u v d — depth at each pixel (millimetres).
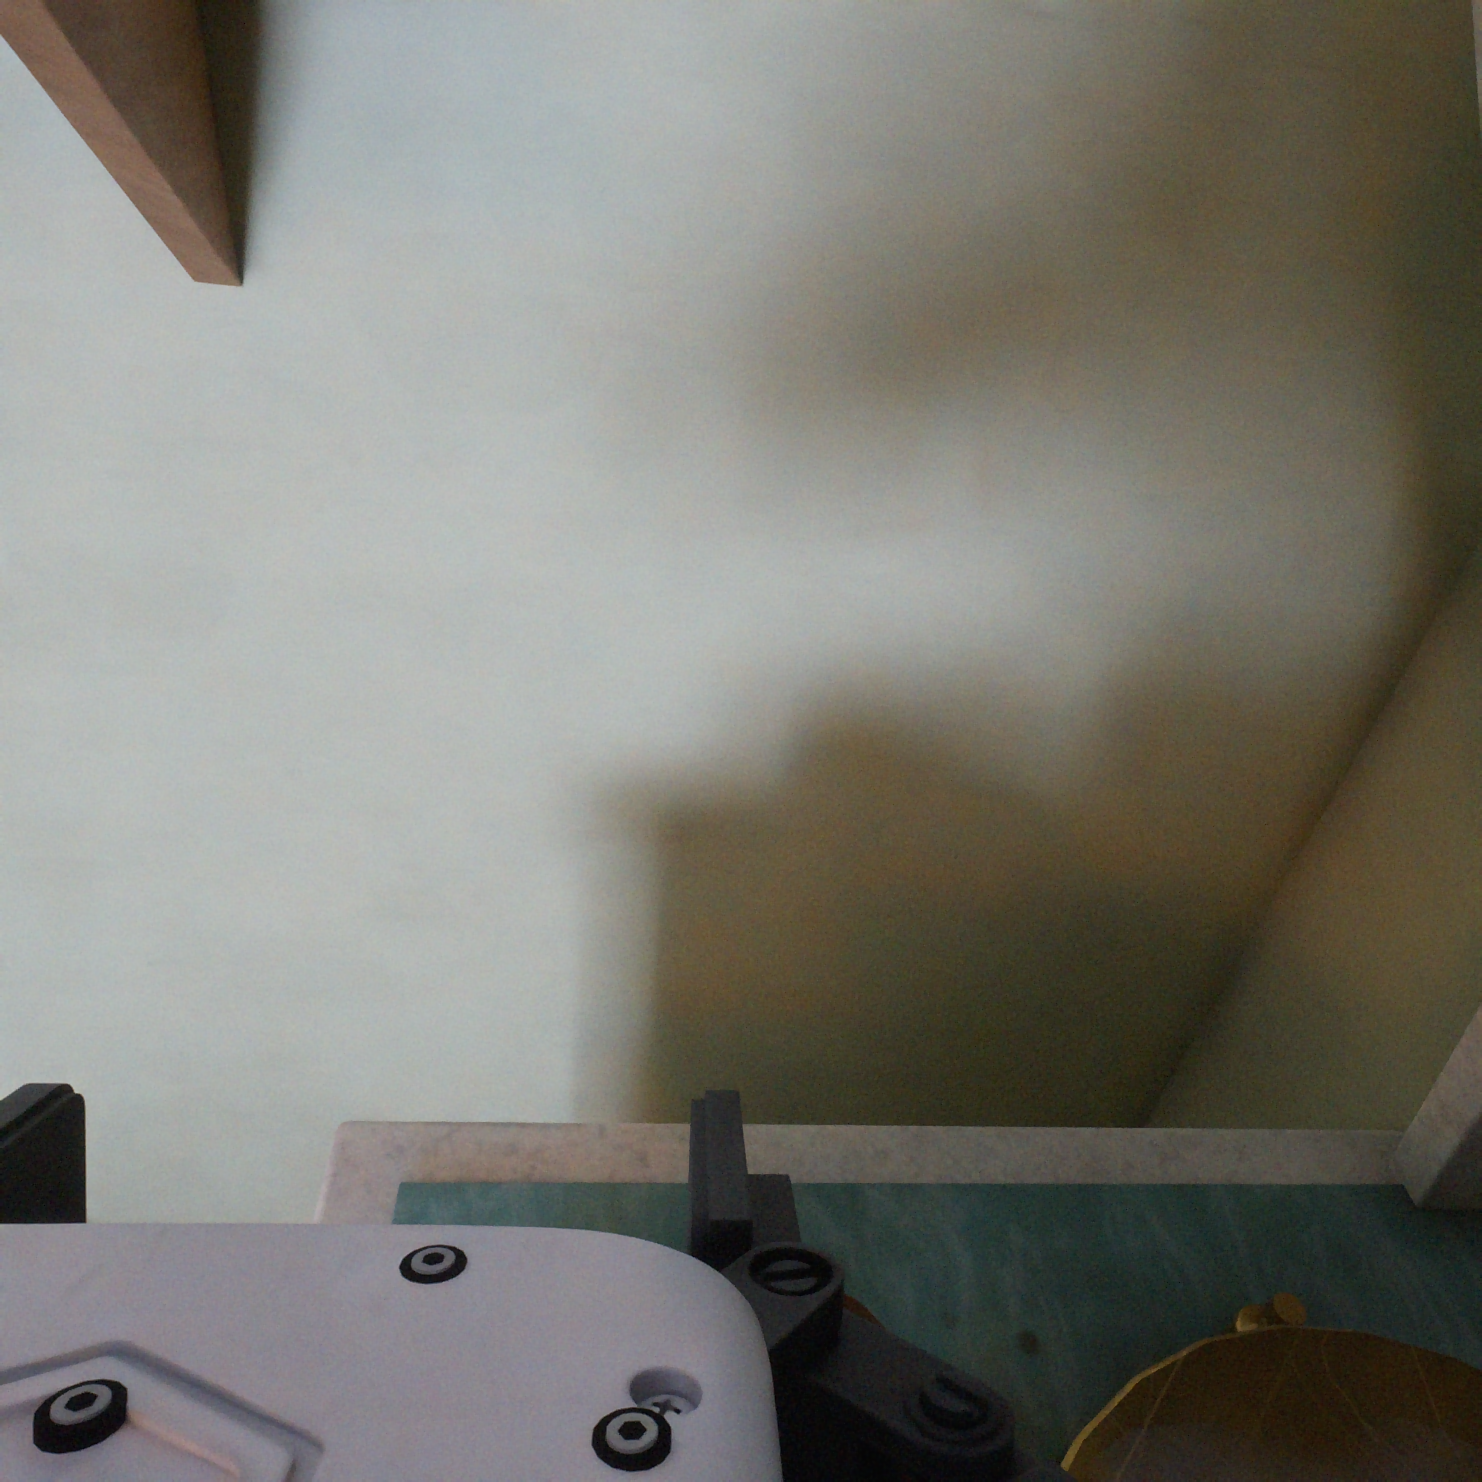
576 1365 85
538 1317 90
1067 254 450
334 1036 709
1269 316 472
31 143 399
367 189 416
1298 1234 385
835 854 645
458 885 637
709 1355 88
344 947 661
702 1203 135
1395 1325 364
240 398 460
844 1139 394
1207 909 700
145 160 348
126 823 591
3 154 401
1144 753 616
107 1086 722
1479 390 500
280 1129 764
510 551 512
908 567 533
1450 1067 377
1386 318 477
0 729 549
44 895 618
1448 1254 387
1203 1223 384
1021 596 548
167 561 502
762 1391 88
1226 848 667
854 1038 752
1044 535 528
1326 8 405
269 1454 74
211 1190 801
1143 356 479
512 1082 752
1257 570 549
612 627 541
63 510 483
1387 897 598
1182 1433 217
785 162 422
